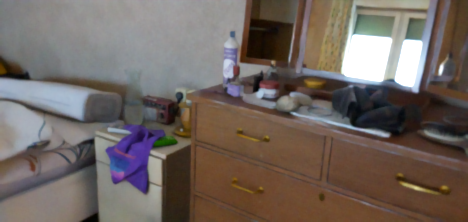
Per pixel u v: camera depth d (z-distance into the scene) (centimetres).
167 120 185.1
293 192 115.3
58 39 243.0
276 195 119.0
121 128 173.2
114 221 180.8
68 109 183.7
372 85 123.8
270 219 122.2
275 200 119.6
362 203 104.0
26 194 162.5
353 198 105.2
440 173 91.7
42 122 169.5
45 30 248.4
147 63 205.0
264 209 122.7
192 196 139.6
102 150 174.4
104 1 212.6
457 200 91.0
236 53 132.6
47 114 191.7
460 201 90.7
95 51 226.1
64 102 184.6
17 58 273.7
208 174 133.0
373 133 100.8
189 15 182.5
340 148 104.0
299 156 111.5
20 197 160.7
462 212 91.0
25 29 260.4
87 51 230.1
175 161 161.3
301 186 113.3
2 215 156.3
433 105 128.4
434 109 124.1
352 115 106.1
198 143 132.4
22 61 271.1
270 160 117.4
